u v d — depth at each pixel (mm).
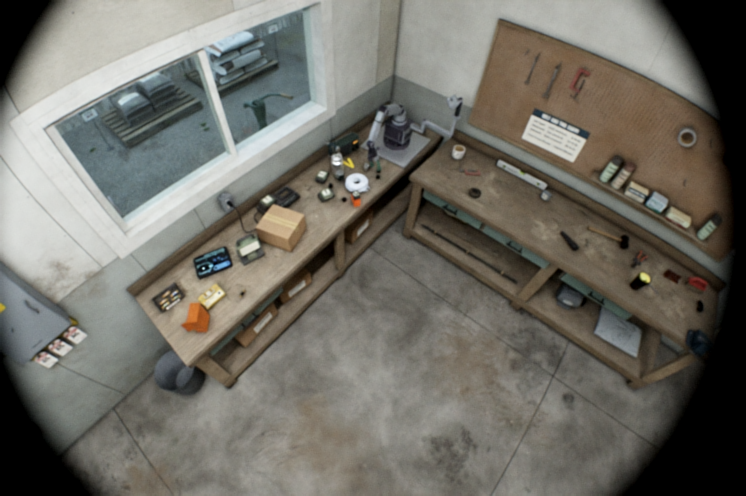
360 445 2270
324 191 2475
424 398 2471
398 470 2173
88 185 1482
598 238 2321
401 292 3011
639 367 2402
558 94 2138
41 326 1453
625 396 2428
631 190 2081
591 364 2605
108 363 2093
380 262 3200
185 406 2387
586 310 2719
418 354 2676
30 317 1381
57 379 1787
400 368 2607
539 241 2298
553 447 2234
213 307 1966
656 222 2181
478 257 3041
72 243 1510
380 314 2880
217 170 2084
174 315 1927
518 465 2173
